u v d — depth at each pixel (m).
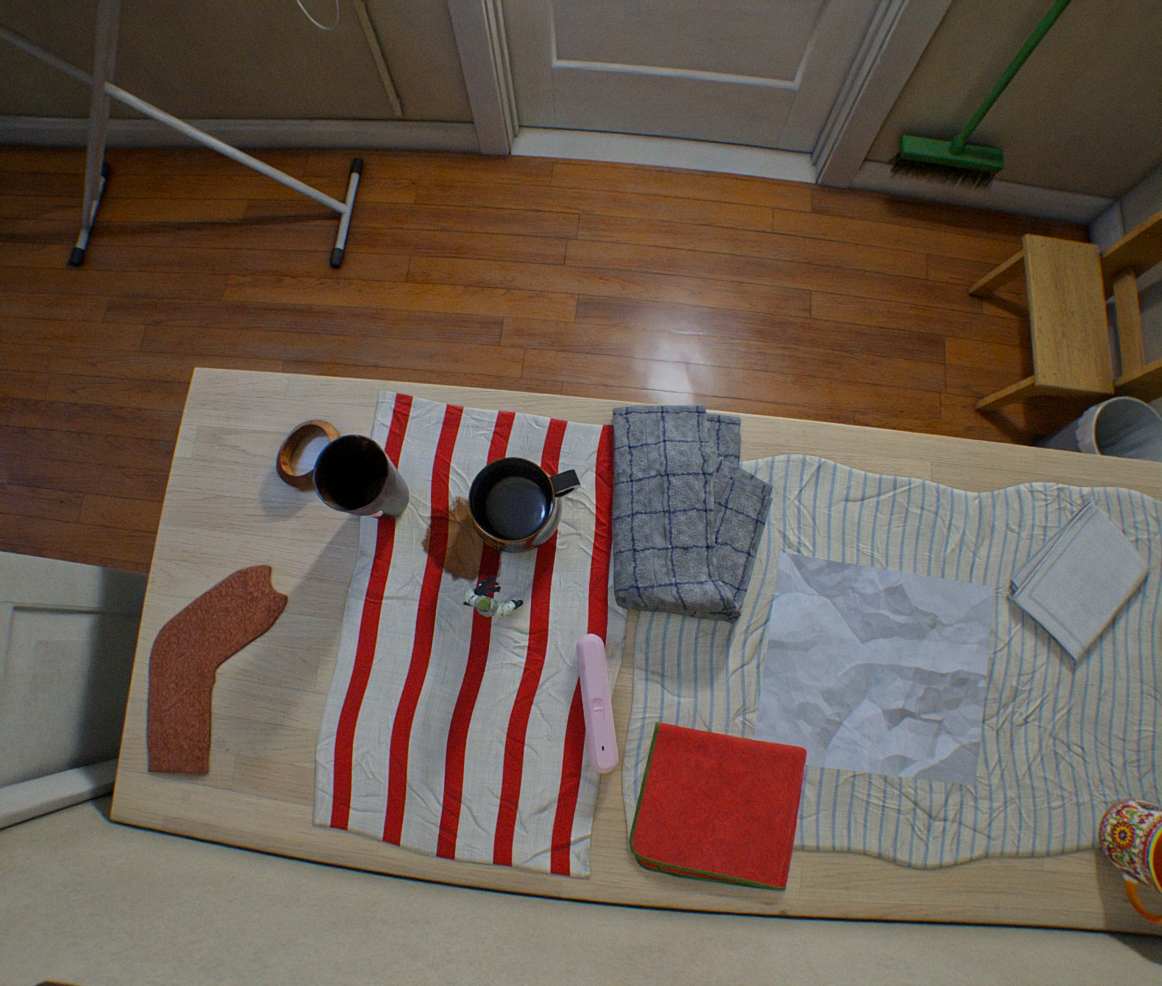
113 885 0.546
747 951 0.577
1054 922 0.649
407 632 0.724
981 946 0.604
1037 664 0.705
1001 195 1.702
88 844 0.621
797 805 0.677
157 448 1.662
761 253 1.745
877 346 1.688
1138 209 1.588
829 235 1.755
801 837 0.674
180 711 0.705
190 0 1.363
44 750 0.769
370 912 0.583
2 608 0.710
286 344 1.713
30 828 0.635
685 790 0.679
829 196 1.780
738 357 1.686
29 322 1.747
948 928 0.646
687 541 0.705
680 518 0.712
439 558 0.740
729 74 1.572
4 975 0.405
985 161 1.516
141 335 1.729
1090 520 0.724
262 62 1.535
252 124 1.749
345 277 1.749
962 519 0.739
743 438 0.763
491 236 1.765
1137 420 1.408
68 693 0.813
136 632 0.964
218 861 0.640
